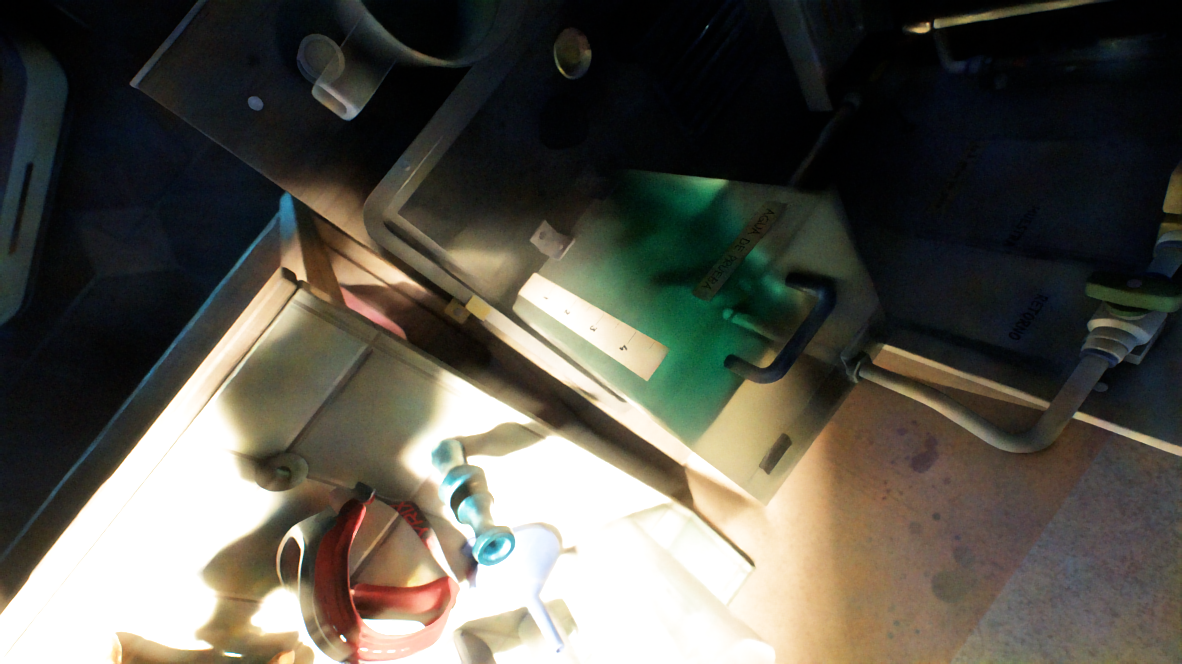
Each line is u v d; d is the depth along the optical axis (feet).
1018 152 1.381
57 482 3.122
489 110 1.209
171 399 2.706
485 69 1.092
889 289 1.414
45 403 2.948
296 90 0.999
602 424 2.748
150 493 0.957
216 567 1.080
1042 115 1.392
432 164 1.185
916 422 1.768
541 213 1.388
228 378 0.959
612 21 1.291
